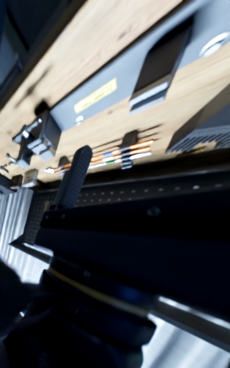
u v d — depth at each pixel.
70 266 0.071
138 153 0.374
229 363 0.111
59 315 0.068
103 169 0.495
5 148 0.489
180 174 0.444
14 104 0.300
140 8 0.148
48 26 0.242
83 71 0.215
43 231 0.115
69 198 0.120
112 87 0.220
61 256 0.084
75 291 0.066
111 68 0.197
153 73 0.167
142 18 0.154
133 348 0.057
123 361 0.052
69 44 0.188
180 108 0.239
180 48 0.150
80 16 0.162
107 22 0.162
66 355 0.064
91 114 0.276
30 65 0.236
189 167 0.389
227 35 0.148
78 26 0.170
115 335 0.053
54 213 0.108
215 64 0.178
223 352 0.366
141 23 0.158
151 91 0.170
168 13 0.148
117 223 0.061
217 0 0.130
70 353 0.061
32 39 0.581
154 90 0.168
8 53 0.642
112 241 0.061
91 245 0.070
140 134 0.311
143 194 0.482
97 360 0.055
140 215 0.054
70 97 0.251
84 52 0.193
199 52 0.165
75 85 0.237
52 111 0.288
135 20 0.157
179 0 0.139
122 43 0.177
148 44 0.167
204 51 0.162
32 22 0.533
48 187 0.809
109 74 0.204
